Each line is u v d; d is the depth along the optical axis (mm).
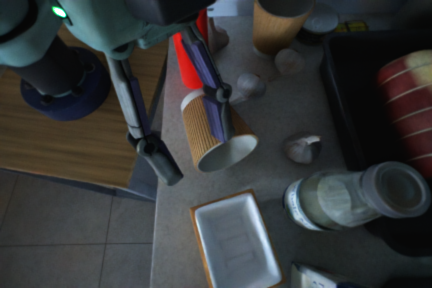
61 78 396
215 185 349
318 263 307
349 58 434
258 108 403
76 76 421
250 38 468
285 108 402
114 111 464
